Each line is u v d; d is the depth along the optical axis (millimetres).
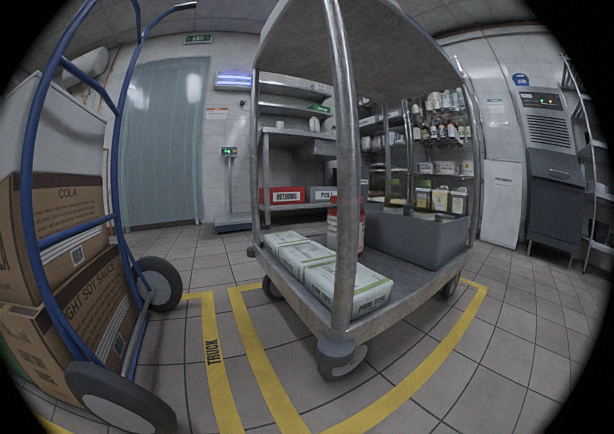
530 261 556
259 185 2218
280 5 265
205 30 1370
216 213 2060
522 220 887
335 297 212
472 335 319
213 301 608
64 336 80
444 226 358
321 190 2011
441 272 341
